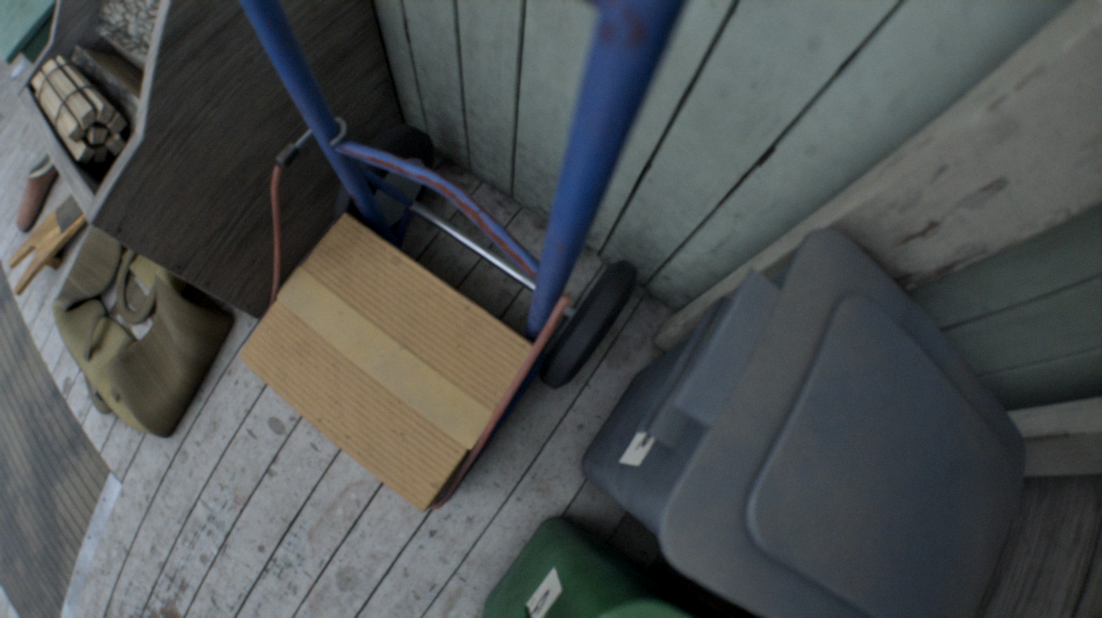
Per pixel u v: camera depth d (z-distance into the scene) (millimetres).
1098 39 59
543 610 341
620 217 629
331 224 729
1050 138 119
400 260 522
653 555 671
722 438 242
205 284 516
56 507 549
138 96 375
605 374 722
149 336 607
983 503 244
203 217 448
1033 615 221
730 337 254
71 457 579
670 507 232
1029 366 296
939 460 246
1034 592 237
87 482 576
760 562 230
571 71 419
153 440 619
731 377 249
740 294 260
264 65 390
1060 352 250
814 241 274
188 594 571
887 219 253
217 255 510
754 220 448
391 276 518
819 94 278
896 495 238
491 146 646
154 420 577
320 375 489
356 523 639
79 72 335
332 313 503
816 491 234
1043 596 223
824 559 226
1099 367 212
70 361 617
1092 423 202
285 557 613
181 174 379
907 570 228
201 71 320
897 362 256
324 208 681
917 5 165
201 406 644
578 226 245
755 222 450
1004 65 130
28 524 520
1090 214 155
